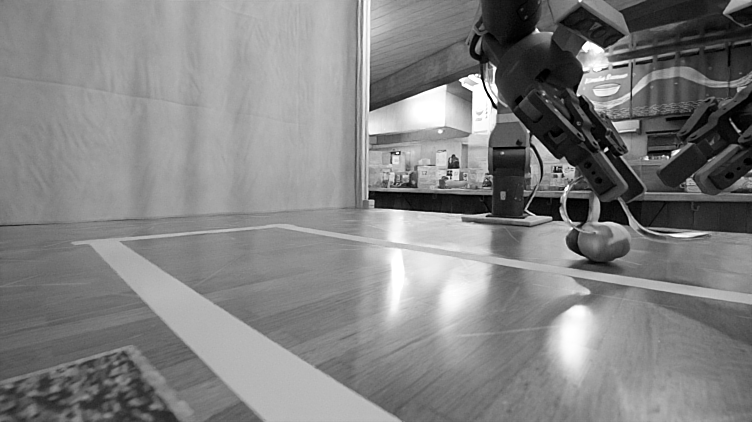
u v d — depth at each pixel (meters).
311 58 0.973
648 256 0.354
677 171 0.293
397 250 0.380
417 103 5.836
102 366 0.127
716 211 1.928
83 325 0.165
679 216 1.958
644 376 0.127
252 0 0.832
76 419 0.097
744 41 2.871
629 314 0.190
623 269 0.297
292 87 0.938
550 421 0.102
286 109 0.929
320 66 1.003
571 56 0.310
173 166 0.717
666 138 5.461
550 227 0.612
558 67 0.307
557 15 0.283
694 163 0.290
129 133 0.660
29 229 0.493
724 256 0.353
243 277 0.261
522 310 0.197
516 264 0.315
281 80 0.911
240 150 0.827
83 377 0.119
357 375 0.128
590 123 0.286
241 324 0.172
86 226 0.542
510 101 0.341
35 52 0.553
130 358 0.133
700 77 3.067
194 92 0.740
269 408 0.107
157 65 0.683
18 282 0.232
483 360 0.140
